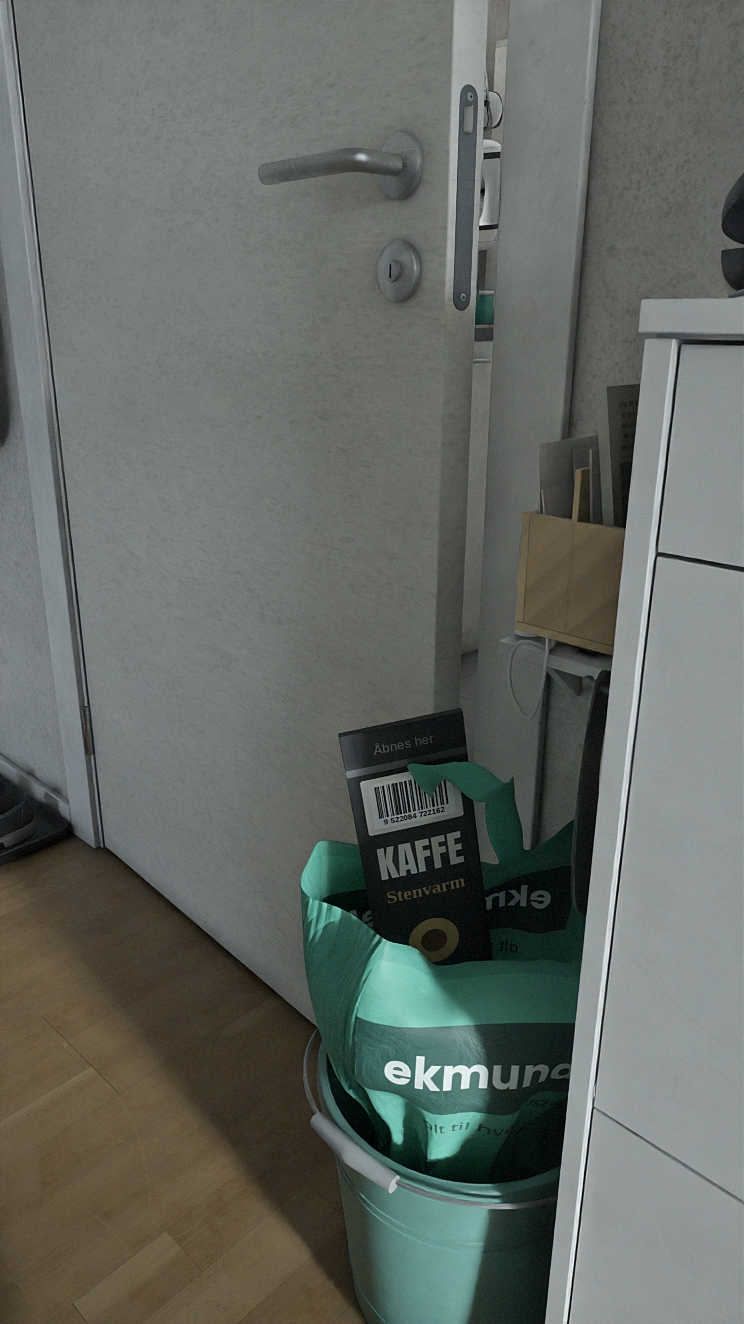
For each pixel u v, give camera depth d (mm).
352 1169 810
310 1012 1279
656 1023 578
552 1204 770
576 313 790
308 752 1135
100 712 1582
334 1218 1013
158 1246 982
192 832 1424
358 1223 839
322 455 985
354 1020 715
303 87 881
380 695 1005
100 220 1213
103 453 1357
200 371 1120
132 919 1514
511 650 792
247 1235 994
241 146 968
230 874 1362
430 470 872
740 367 445
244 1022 1294
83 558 1491
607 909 577
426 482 879
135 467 1295
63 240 1299
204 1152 1093
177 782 1423
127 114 1111
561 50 733
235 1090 1180
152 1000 1335
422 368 850
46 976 1382
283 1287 941
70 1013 1309
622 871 568
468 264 816
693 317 447
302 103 887
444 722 772
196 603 1255
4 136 1326
